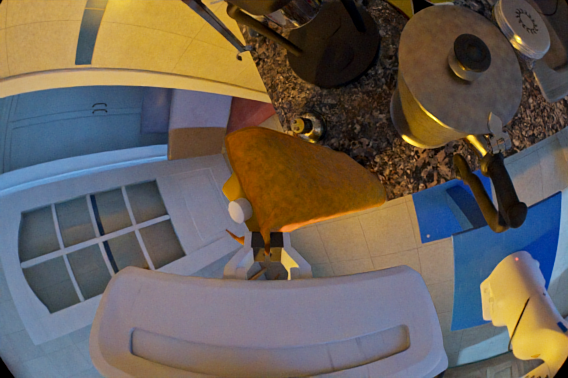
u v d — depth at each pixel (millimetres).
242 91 893
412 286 89
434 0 141
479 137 83
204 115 1107
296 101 326
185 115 999
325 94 295
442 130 92
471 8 116
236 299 85
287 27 177
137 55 403
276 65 332
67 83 286
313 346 68
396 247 1084
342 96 280
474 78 59
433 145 215
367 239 1192
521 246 192
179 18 361
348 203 182
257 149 159
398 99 141
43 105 747
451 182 828
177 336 62
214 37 497
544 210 149
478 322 249
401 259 1072
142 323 63
